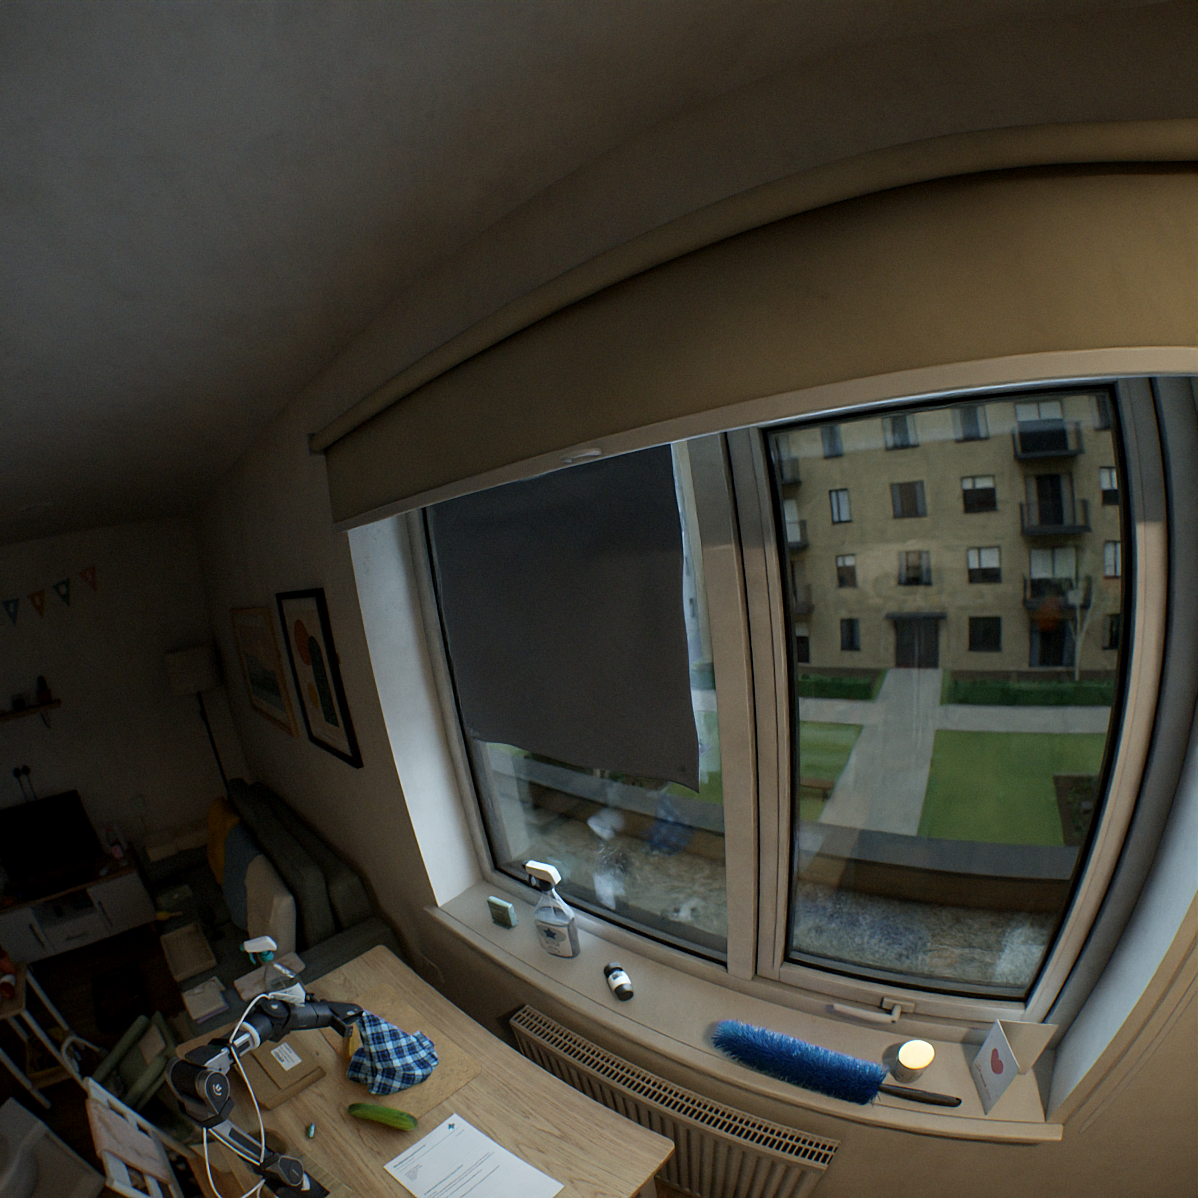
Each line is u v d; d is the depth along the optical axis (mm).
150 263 508
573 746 1065
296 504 1376
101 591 2265
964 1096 438
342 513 1135
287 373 1119
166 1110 873
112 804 2195
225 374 1006
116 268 475
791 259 433
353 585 1196
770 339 470
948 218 322
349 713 1371
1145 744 395
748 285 469
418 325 859
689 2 276
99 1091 450
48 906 1605
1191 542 323
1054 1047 421
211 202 446
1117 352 251
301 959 1340
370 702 1263
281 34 232
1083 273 253
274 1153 420
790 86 374
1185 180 130
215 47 210
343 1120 660
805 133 388
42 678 1884
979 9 176
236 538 1942
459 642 1244
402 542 1287
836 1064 590
